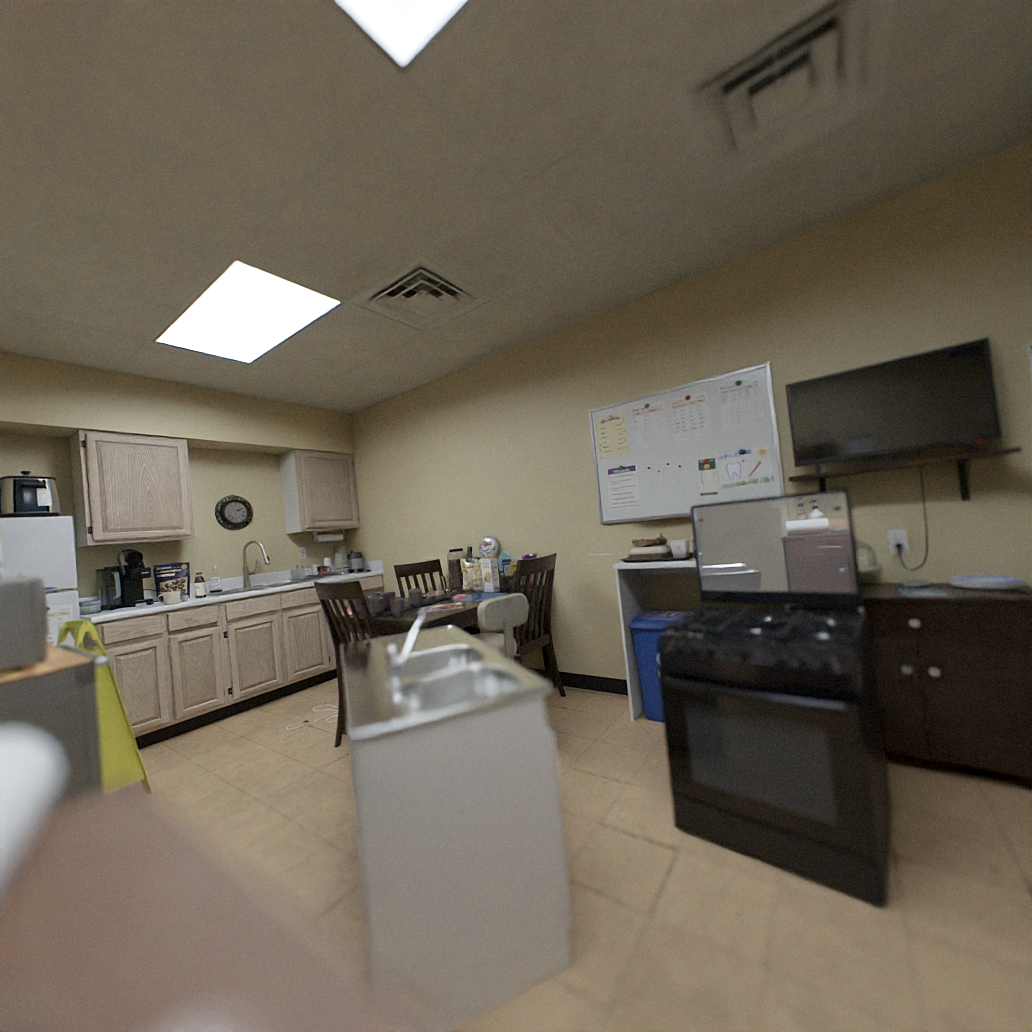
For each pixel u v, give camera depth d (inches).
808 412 88.24
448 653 70.51
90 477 119.03
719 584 79.03
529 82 55.60
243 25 46.73
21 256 76.83
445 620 96.66
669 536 110.59
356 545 187.40
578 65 54.15
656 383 111.05
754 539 74.91
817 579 69.24
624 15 49.32
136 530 126.03
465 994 43.29
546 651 128.43
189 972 12.67
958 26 54.29
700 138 66.48
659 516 108.61
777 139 68.50
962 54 57.85
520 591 121.64
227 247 79.61
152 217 71.12
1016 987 41.62
